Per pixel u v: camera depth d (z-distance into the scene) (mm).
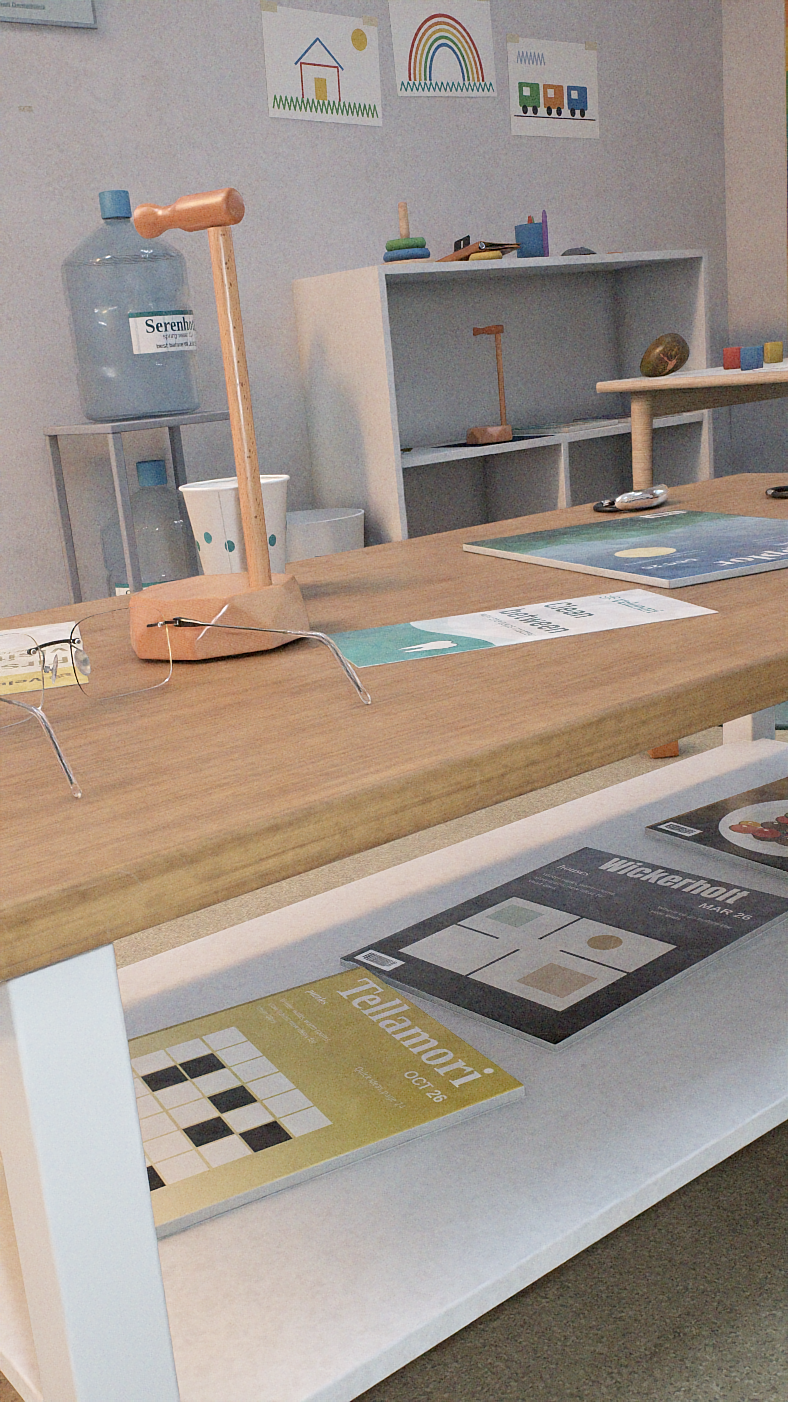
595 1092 817
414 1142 783
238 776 551
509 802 1900
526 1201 720
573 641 738
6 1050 481
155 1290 518
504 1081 823
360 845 523
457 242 3113
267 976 1014
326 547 2765
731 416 3906
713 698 640
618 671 663
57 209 2624
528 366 3388
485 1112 807
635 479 2679
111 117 2665
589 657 698
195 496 934
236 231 2863
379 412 2825
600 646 720
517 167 3300
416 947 1023
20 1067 474
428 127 3125
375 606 899
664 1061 844
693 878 1102
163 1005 984
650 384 2539
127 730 640
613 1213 712
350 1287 667
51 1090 479
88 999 483
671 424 3336
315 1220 721
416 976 975
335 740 589
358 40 2978
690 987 935
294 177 2930
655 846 1197
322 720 625
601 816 1284
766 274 3716
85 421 2718
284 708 653
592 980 944
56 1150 484
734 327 3832
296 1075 853
